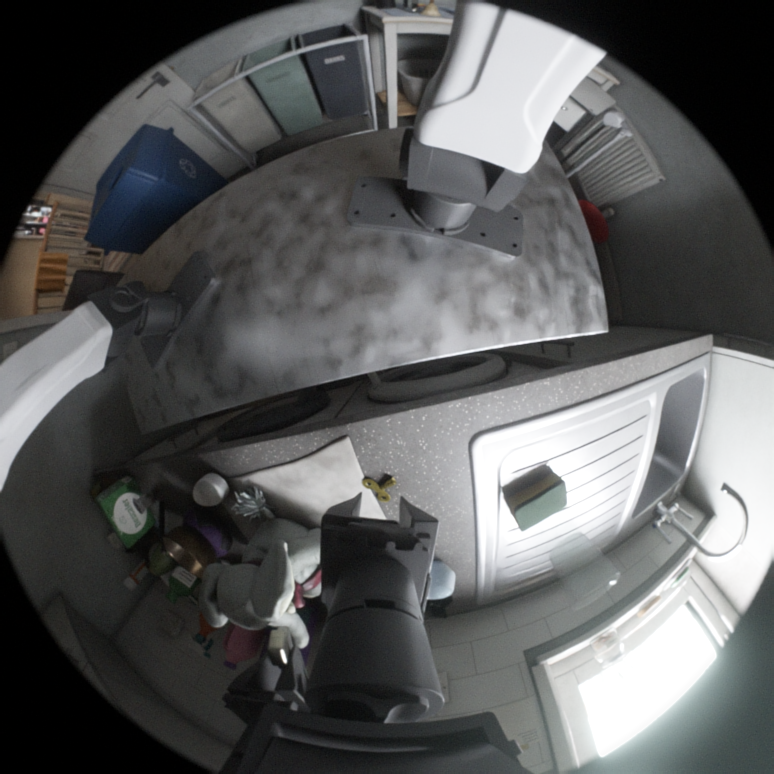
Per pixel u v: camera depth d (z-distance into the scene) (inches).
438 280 8.67
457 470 11.55
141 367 9.86
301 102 14.33
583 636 8.15
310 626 13.87
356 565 5.10
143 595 15.00
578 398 10.31
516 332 9.14
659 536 11.83
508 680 7.87
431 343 9.42
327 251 8.37
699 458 10.93
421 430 10.96
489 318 9.03
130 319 4.99
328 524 6.08
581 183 24.90
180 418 10.76
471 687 8.40
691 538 6.49
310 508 12.51
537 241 7.81
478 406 10.58
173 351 9.59
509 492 12.16
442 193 4.32
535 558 14.15
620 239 25.97
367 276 8.70
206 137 14.75
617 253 29.00
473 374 20.40
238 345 9.54
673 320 20.35
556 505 10.96
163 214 17.64
